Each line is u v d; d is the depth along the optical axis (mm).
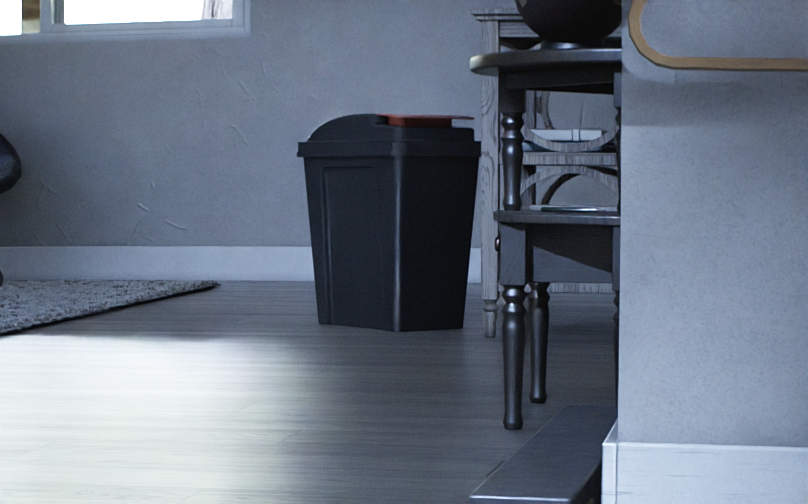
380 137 4605
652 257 1896
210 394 3388
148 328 4796
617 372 2791
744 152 1862
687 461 1907
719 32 1848
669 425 1919
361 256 4745
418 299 4668
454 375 3691
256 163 6756
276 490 2380
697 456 1904
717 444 1912
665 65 1813
